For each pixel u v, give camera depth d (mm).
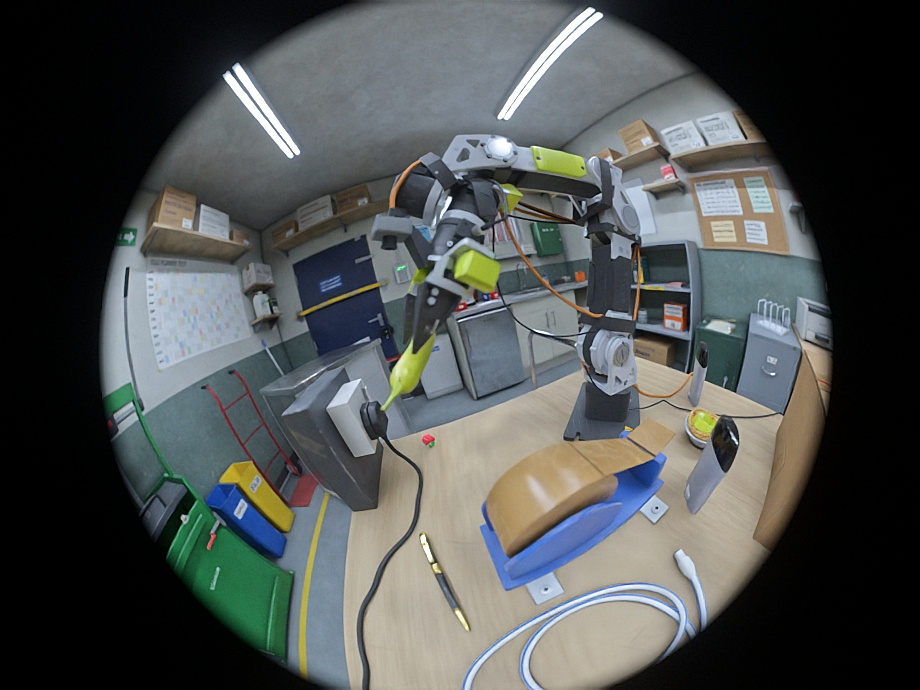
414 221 2072
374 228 157
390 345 2342
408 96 709
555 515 105
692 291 897
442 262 160
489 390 2104
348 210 1624
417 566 150
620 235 210
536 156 171
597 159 165
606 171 169
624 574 78
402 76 487
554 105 881
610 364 250
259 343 1513
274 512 724
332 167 1253
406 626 71
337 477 212
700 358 203
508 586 109
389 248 182
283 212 1502
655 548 84
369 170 1578
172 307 391
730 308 704
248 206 989
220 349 933
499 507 129
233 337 1120
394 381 167
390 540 186
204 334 751
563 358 2386
